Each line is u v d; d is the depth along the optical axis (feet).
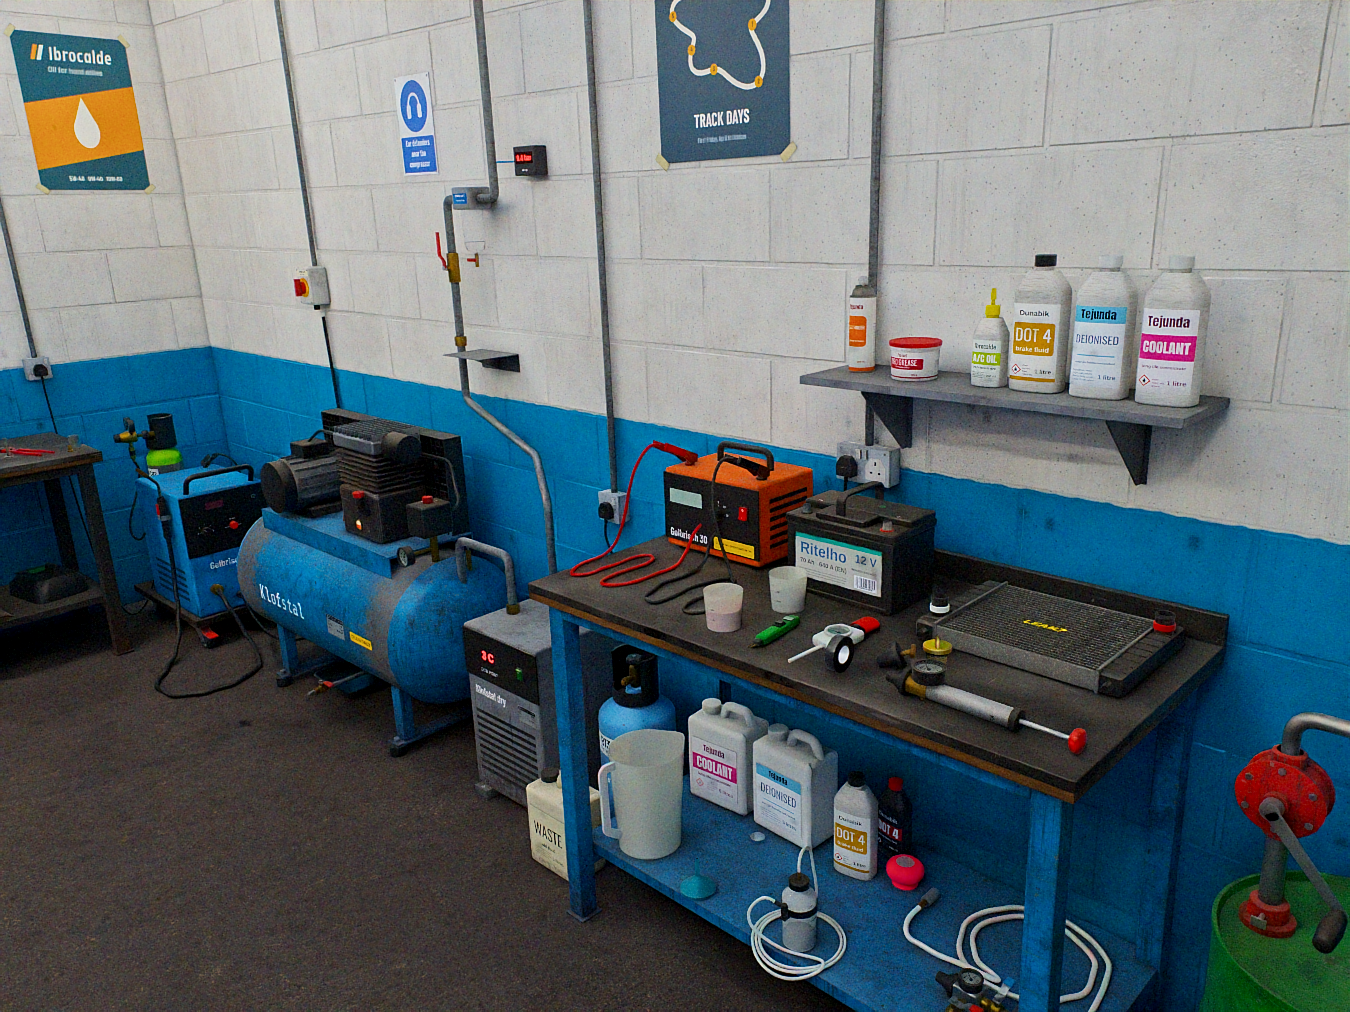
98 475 15.460
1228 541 6.436
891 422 7.633
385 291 12.422
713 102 8.370
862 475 8.023
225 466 16.757
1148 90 6.165
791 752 8.398
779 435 8.711
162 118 15.237
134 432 14.889
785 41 7.778
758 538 7.873
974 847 8.316
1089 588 6.990
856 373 7.513
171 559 14.115
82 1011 8.002
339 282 13.108
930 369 7.108
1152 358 6.038
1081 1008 6.781
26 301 14.439
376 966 8.302
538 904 8.935
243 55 13.397
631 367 9.766
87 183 14.700
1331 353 5.837
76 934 8.838
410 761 11.278
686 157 8.697
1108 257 6.115
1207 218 6.103
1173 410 5.953
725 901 7.870
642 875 8.263
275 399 15.129
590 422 10.367
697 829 8.760
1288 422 6.061
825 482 8.487
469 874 9.364
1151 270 6.388
